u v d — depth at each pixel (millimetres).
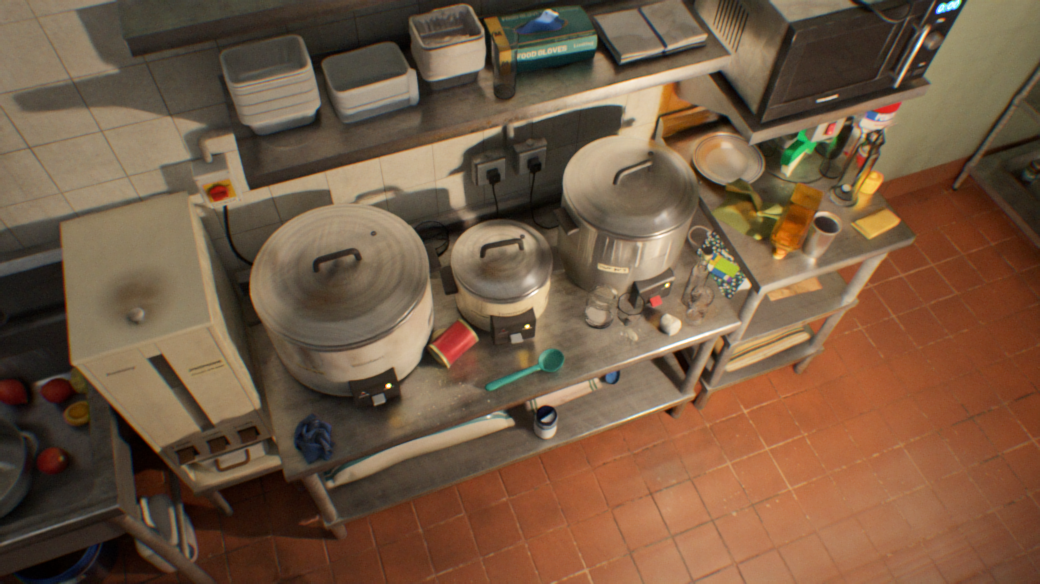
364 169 2157
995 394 2960
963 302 3194
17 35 1522
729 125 2497
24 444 1967
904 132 3080
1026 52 2935
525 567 2568
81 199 1889
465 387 2157
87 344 1711
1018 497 2736
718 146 2433
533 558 2586
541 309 2225
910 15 1806
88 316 1751
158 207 1931
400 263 1987
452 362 2146
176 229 1894
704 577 2563
